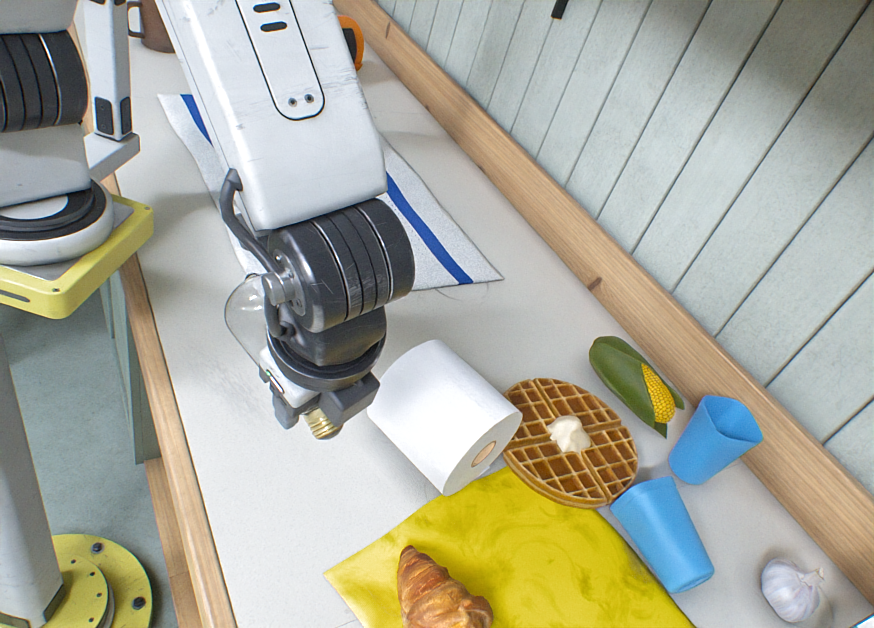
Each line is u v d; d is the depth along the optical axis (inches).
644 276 35.02
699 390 32.84
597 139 37.60
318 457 24.28
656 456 29.76
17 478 33.95
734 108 29.99
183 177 35.25
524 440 27.18
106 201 23.12
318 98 10.83
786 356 29.35
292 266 10.99
